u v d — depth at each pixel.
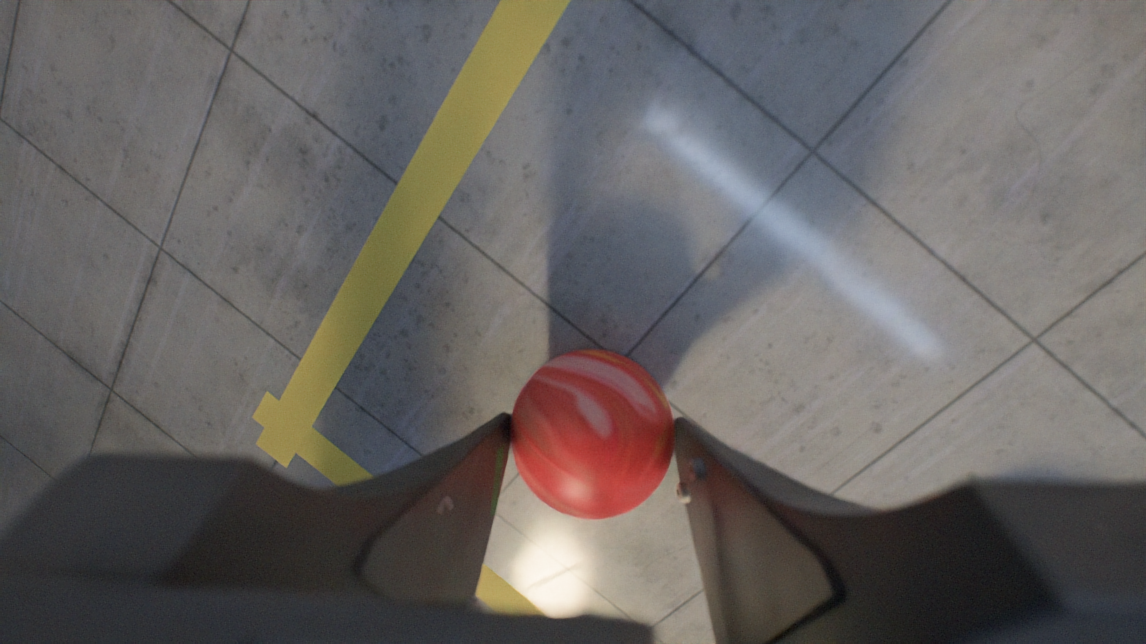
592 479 0.123
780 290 0.155
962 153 0.134
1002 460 0.157
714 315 0.162
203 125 0.180
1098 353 0.141
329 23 0.159
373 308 0.189
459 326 0.184
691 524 0.127
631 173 0.154
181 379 0.223
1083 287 0.137
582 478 0.124
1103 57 0.121
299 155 0.176
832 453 0.168
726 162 0.147
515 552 0.212
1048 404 0.149
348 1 0.156
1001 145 0.131
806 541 0.064
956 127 0.132
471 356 0.187
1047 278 0.138
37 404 0.251
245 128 0.177
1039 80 0.125
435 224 0.173
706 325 0.164
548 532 0.205
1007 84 0.127
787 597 0.068
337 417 0.210
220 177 0.186
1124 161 0.126
